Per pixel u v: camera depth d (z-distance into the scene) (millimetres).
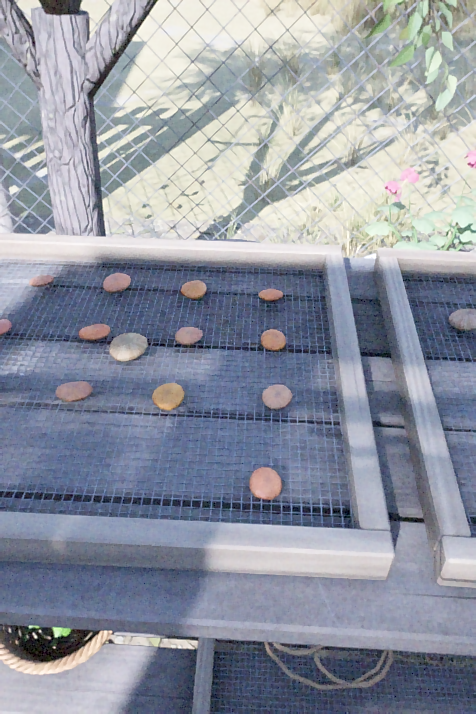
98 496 501
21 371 614
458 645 413
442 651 420
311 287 727
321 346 654
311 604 427
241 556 429
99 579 439
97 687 815
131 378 608
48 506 487
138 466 521
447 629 414
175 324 680
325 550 422
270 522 479
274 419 579
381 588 437
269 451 536
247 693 812
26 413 556
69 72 1257
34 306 688
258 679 826
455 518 444
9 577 439
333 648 871
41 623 429
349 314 642
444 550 426
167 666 837
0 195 2082
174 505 503
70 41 1222
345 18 5305
